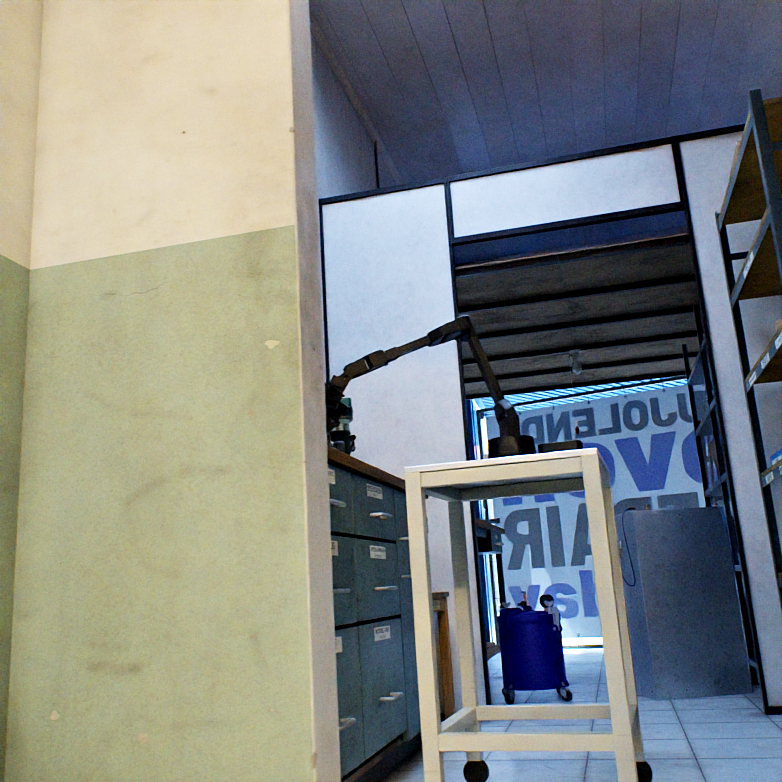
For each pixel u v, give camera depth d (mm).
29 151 1974
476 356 2358
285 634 1577
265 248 1775
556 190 3893
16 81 1957
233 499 1666
